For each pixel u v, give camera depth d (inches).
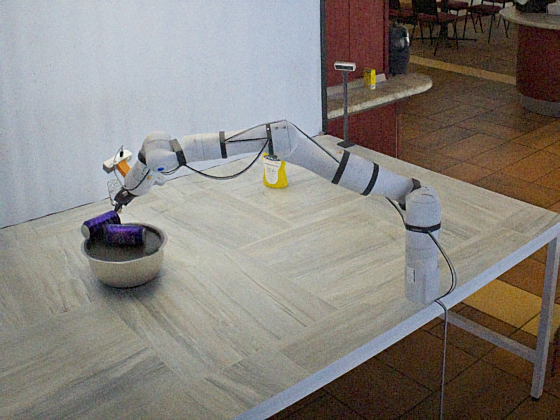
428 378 105.97
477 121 238.65
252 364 61.65
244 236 87.58
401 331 69.21
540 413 96.51
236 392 57.52
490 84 286.95
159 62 101.09
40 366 58.84
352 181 69.72
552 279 94.02
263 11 113.74
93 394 55.74
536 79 240.99
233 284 75.89
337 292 74.72
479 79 295.07
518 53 251.01
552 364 104.26
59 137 91.09
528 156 204.96
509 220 92.13
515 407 98.25
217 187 102.98
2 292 70.89
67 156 92.42
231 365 61.36
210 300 72.41
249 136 67.57
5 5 83.08
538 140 218.78
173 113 104.45
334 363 62.41
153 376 59.01
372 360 110.85
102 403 54.68
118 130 97.79
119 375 58.74
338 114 133.43
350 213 94.79
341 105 136.30
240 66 112.12
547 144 214.97
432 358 111.24
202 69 106.90
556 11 244.25
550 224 90.57
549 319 95.91
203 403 55.80
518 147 212.74
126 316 68.42
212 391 57.48
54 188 91.52
